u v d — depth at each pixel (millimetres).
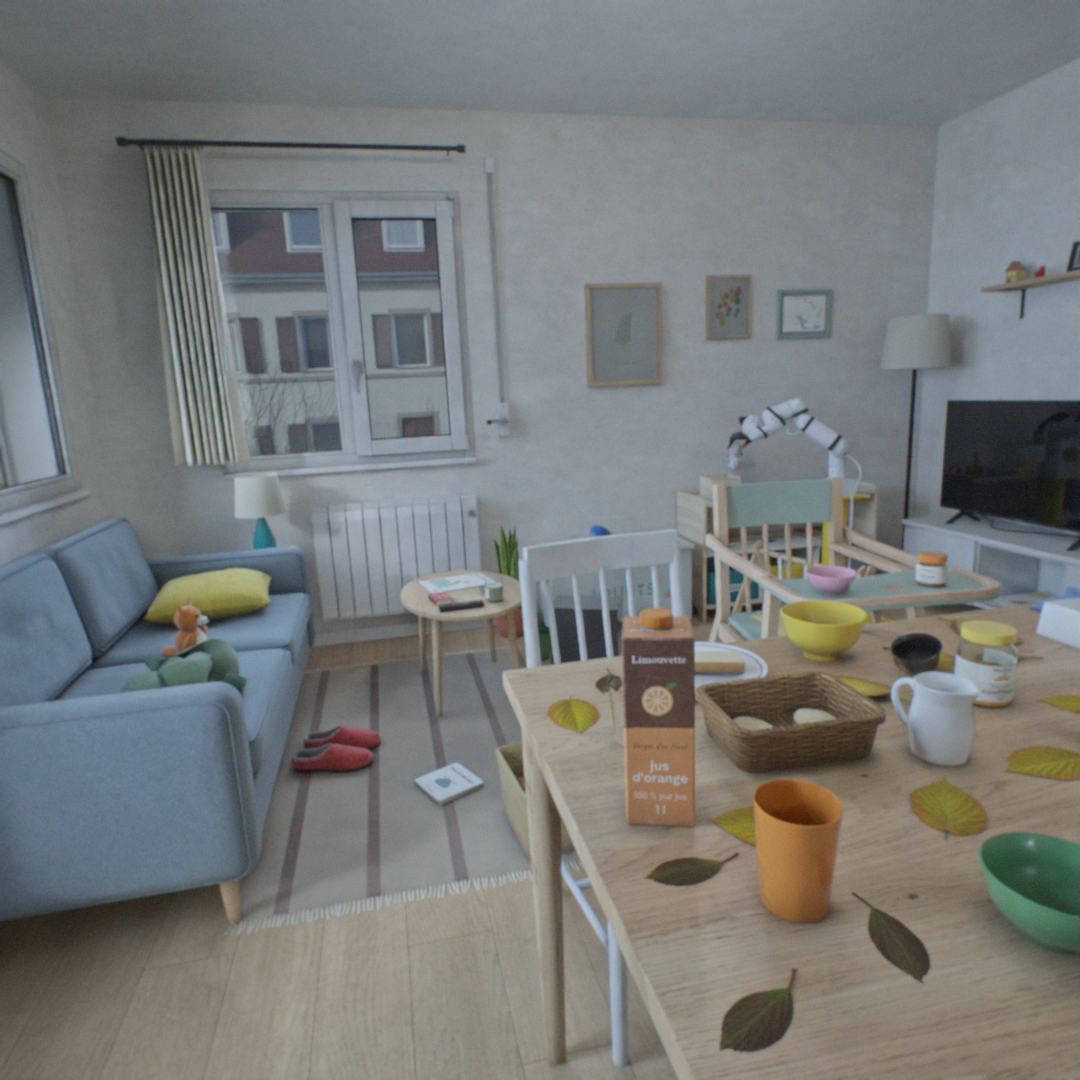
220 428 3179
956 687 870
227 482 3369
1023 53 2963
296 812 2133
